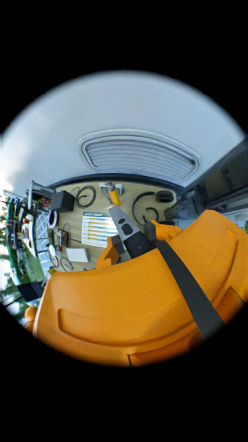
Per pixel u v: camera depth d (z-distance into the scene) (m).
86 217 0.333
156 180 0.354
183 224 0.764
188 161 0.148
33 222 0.354
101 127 0.090
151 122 0.062
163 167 0.251
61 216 0.340
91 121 0.057
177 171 0.234
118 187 0.285
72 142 0.119
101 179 0.398
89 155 0.207
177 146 0.110
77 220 0.334
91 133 0.103
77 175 0.355
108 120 0.065
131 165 0.281
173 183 0.347
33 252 0.309
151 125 0.073
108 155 0.222
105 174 0.361
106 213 0.333
